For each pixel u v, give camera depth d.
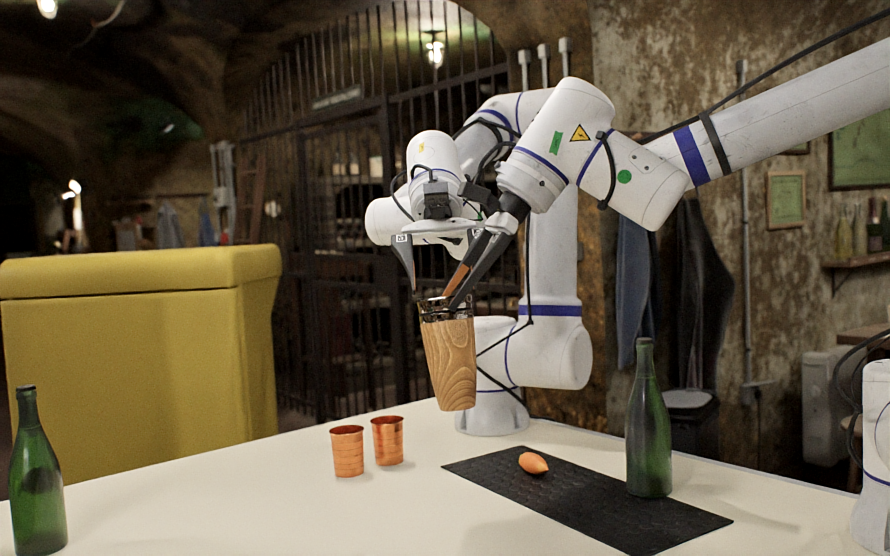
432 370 1.157
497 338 1.935
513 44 3.300
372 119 4.371
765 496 1.453
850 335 3.327
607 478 1.585
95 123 8.805
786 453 3.923
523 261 3.417
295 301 5.722
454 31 5.173
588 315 3.126
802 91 1.157
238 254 2.667
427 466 1.737
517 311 3.728
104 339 2.614
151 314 2.602
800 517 1.349
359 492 1.596
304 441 1.991
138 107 8.402
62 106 8.102
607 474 1.620
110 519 1.523
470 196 1.149
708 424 2.706
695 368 3.305
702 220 3.282
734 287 3.271
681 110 3.304
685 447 2.628
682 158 1.217
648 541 1.278
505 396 1.959
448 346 1.139
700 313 3.281
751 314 3.691
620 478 1.592
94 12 5.249
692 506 1.414
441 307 1.140
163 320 2.602
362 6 4.321
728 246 3.553
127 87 6.631
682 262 3.279
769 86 3.718
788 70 3.814
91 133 9.079
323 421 5.268
